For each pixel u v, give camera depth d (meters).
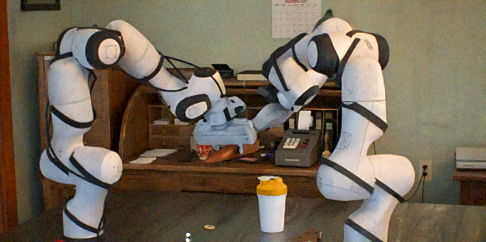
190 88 2.499
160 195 3.416
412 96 4.615
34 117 4.660
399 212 3.085
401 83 4.621
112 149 4.404
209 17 4.850
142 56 2.338
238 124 2.609
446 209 3.117
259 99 4.652
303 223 2.952
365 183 2.047
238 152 2.683
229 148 2.674
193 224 2.959
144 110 4.582
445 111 4.580
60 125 2.229
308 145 4.111
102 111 4.361
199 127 2.647
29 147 4.613
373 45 2.140
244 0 4.782
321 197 4.016
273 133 4.647
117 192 3.480
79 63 2.232
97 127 4.385
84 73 2.243
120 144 4.308
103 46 2.183
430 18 4.531
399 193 2.087
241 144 2.655
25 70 4.550
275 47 4.775
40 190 4.745
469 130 4.561
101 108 4.364
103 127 4.371
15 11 4.430
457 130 4.578
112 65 2.219
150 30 4.954
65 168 2.219
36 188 4.699
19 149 4.508
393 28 4.590
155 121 4.633
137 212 3.140
